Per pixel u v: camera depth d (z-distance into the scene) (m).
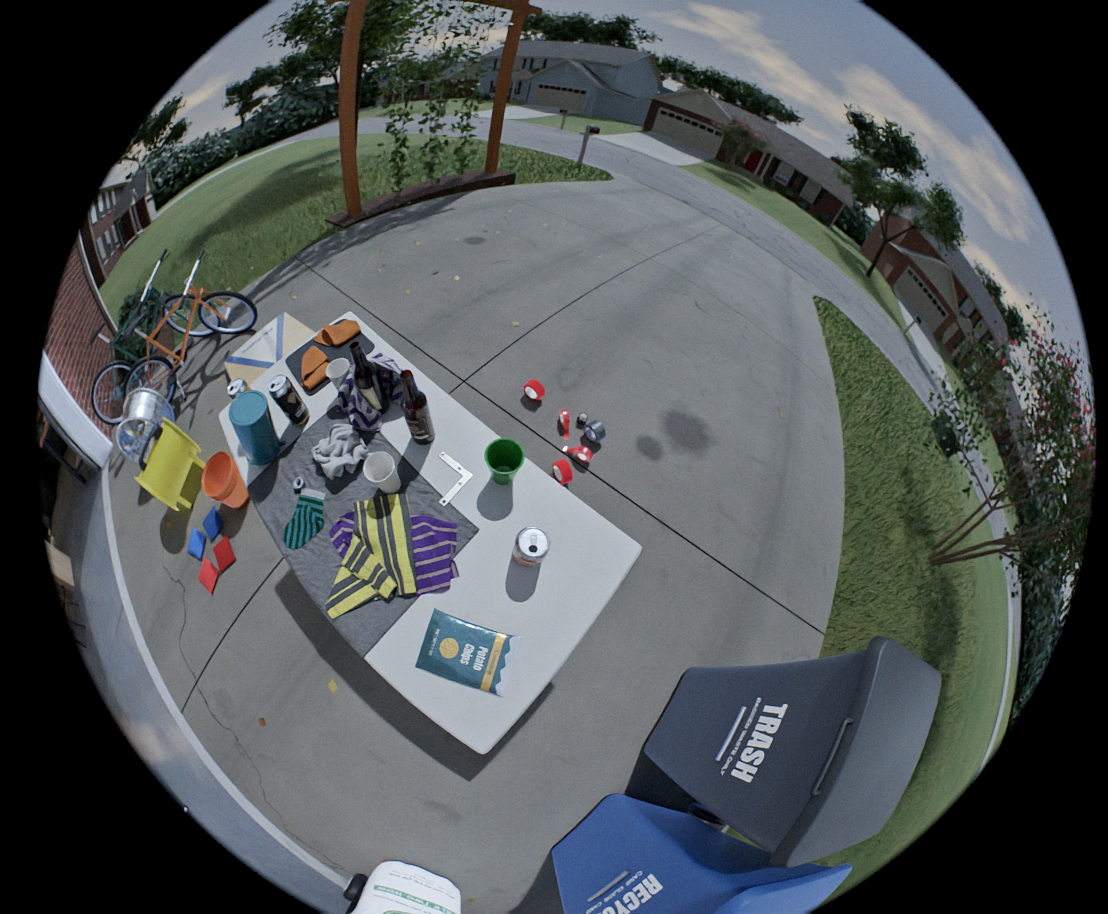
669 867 0.283
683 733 0.852
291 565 0.531
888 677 0.350
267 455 0.592
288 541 0.551
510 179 4.165
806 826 0.165
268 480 0.602
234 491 1.019
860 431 2.575
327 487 0.642
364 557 0.572
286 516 0.578
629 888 0.248
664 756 0.818
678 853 0.336
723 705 0.801
